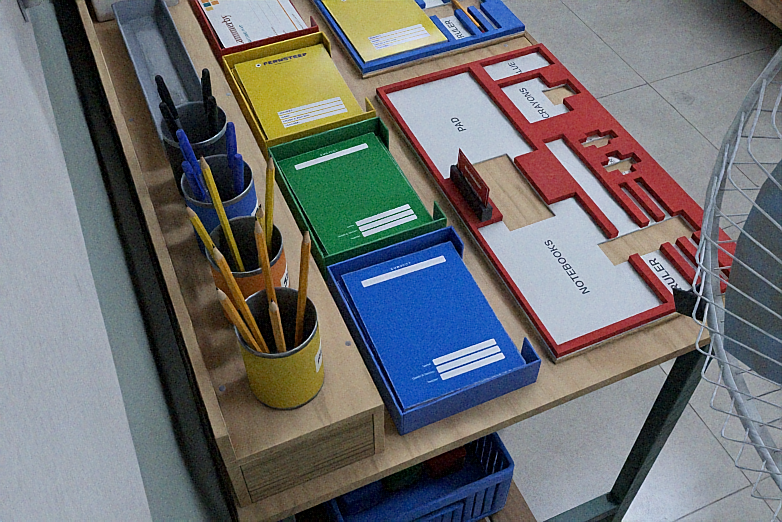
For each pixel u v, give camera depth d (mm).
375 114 1144
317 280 863
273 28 1310
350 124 1118
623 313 942
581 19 2711
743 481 1614
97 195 779
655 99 2424
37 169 402
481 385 841
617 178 1079
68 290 369
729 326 437
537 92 1219
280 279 781
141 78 1096
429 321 911
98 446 310
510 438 1681
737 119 399
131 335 631
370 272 960
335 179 1074
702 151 2268
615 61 2552
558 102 1209
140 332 740
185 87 1083
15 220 294
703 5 2762
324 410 758
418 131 1161
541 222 1040
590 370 902
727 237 1007
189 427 1055
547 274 982
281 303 746
